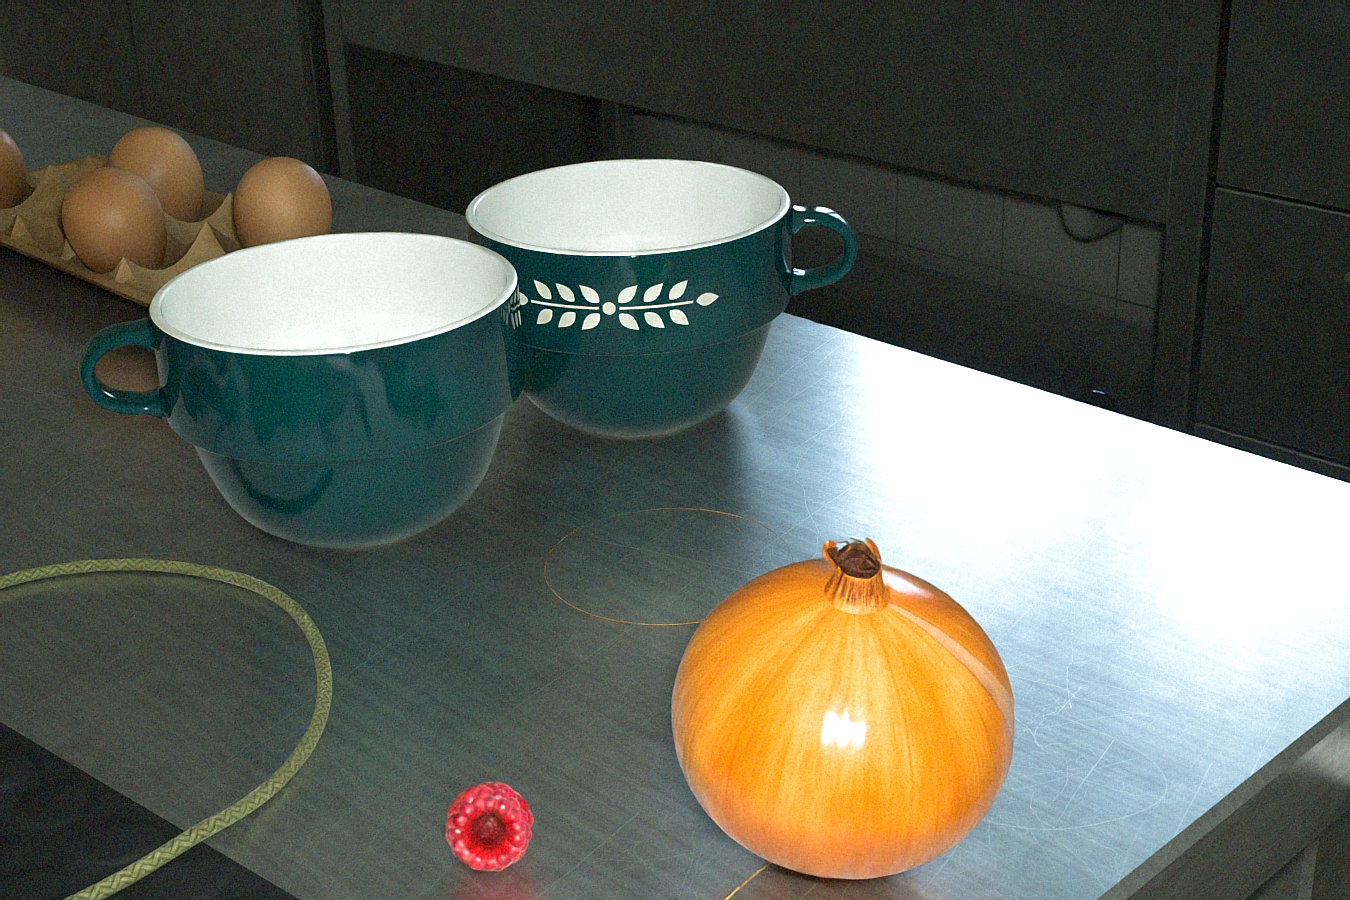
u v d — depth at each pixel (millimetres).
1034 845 470
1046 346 2568
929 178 2873
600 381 675
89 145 1120
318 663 555
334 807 495
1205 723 517
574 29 2413
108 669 564
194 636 580
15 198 949
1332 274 1727
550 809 491
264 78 2909
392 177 2997
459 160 3083
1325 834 617
